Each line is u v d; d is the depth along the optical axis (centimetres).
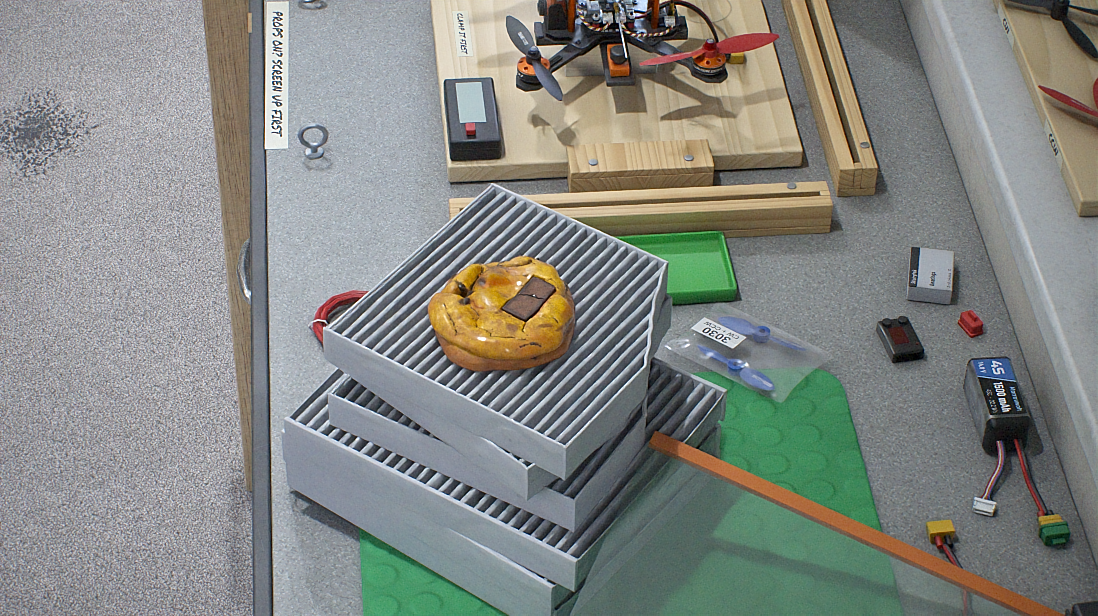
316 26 226.6
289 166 211.2
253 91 219.0
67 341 306.9
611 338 170.0
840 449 186.0
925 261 200.6
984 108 186.6
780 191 204.8
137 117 341.1
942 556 178.6
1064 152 180.3
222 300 313.0
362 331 170.0
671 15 215.8
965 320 196.3
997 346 195.5
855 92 220.2
